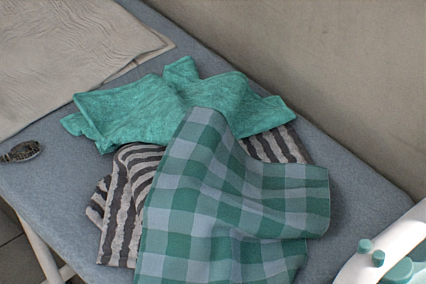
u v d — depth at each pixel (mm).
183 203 979
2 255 2130
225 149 1065
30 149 1114
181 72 1181
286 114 1143
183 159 1028
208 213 978
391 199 1076
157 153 1068
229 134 1075
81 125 1128
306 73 1148
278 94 1210
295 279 995
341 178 1097
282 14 1132
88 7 1301
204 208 981
